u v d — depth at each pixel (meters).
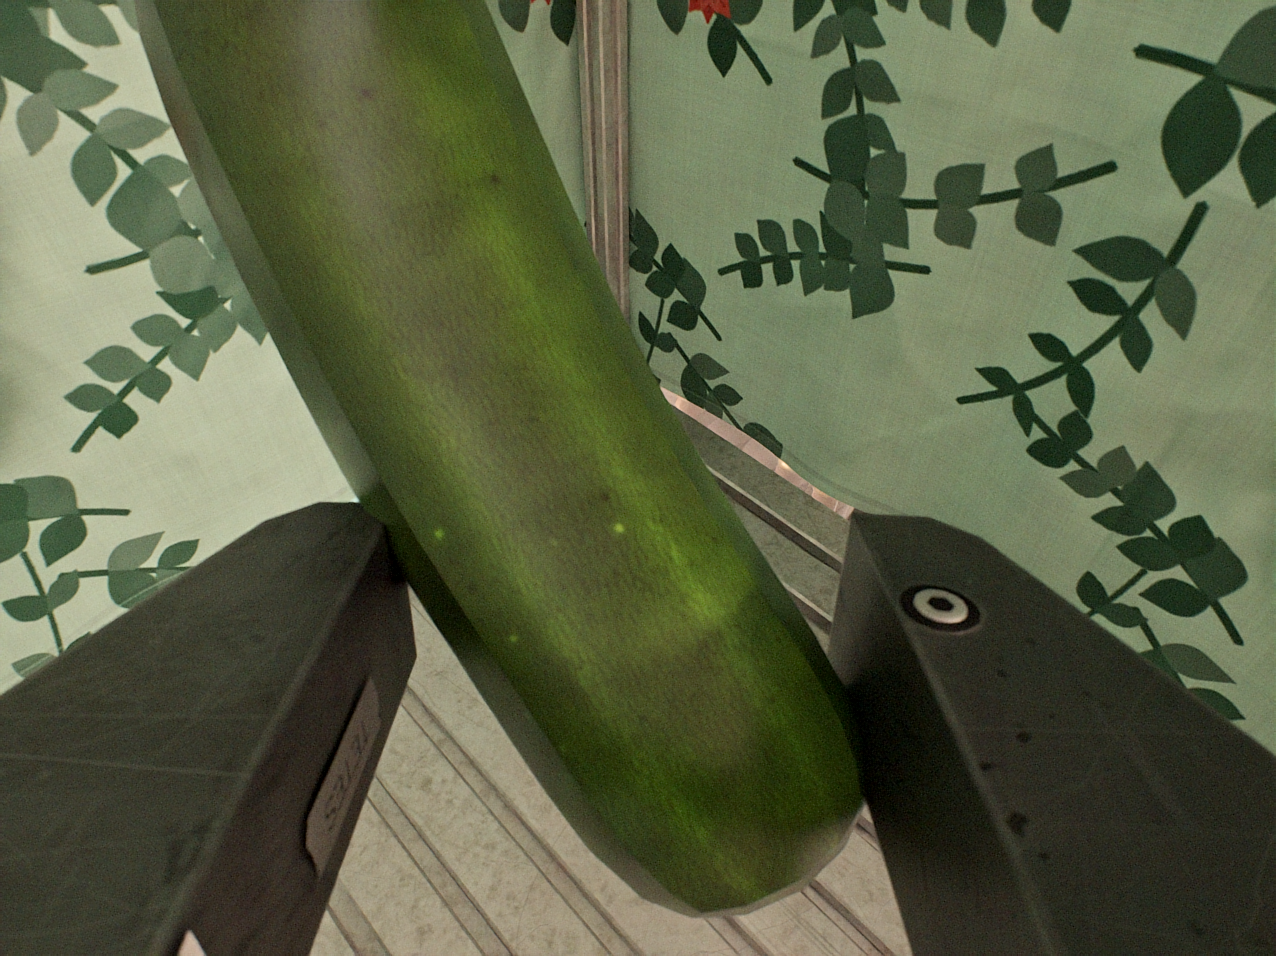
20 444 0.360
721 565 0.093
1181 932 0.054
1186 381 0.317
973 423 0.412
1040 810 0.063
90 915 0.053
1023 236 0.344
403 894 0.345
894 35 0.334
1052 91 0.306
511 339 0.092
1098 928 0.054
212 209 0.100
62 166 0.310
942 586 0.089
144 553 0.433
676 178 0.467
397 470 0.093
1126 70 0.285
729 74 0.406
